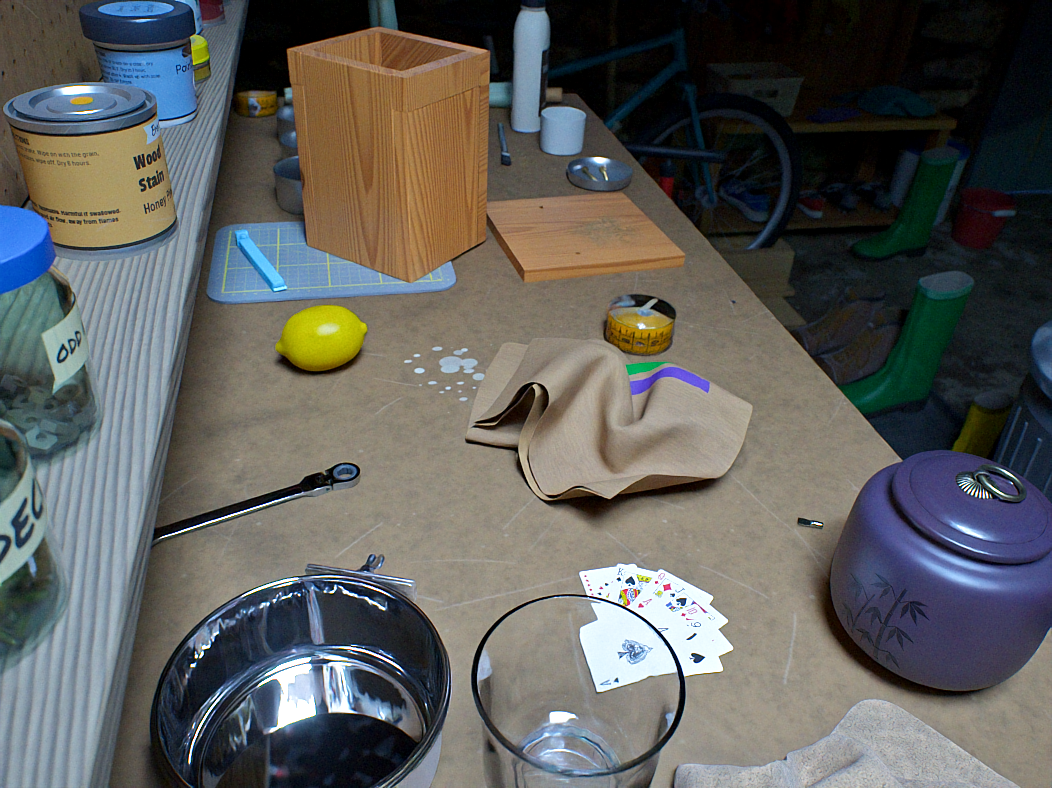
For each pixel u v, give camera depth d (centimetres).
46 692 25.3
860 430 71.2
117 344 40.6
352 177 84.5
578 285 89.4
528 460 63.7
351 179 84.7
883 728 47.9
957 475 47.9
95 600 28.2
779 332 83.7
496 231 96.8
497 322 82.4
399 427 68.3
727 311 86.6
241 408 69.2
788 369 78.3
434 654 44.8
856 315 246.8
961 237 323.8
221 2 91.3
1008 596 44.2
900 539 46.6
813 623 54.1
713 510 62.3
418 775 40.8
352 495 61.5
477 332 80.7
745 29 298.0
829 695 49.8
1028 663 52.5
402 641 47.9
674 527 60.6
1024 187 370.2
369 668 49.5
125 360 39.5
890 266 306.5
